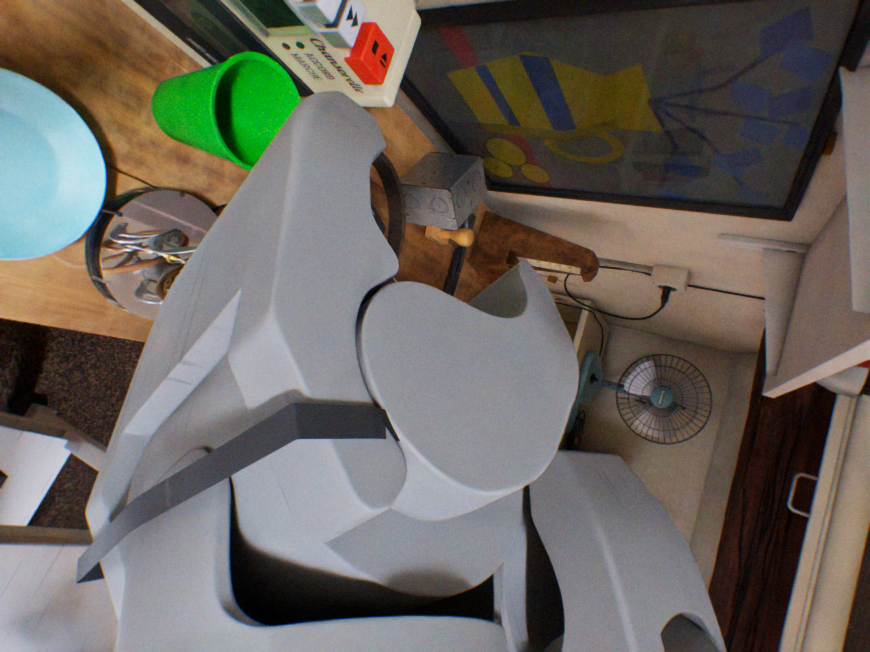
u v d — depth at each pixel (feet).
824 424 3.354
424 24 1.602
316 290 0.247
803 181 1.838
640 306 4.931
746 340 5.011
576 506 0.639
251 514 0.241
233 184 1.584
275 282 0.231
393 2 1.209
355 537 0.237
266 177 0.332
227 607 0.211
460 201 2.251
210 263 0.362
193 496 0.245
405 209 2.252
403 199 2.233
